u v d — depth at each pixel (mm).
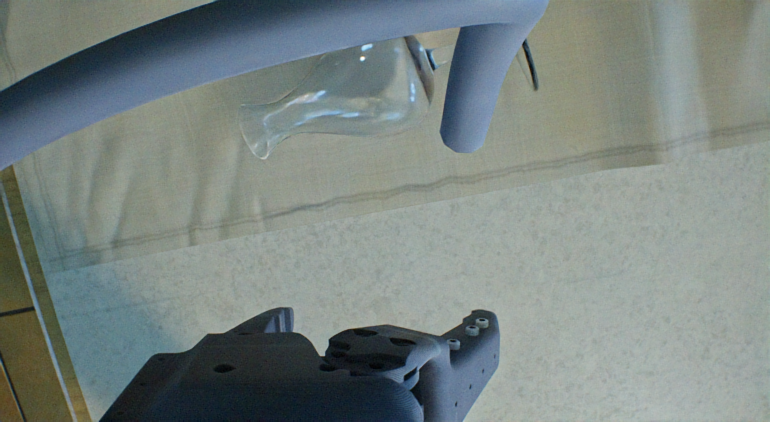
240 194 284
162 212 286
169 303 295
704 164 284
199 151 280
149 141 279
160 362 134
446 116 50
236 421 107
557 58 273
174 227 287
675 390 308
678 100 271
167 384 118
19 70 272
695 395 308
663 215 289
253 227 287
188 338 299
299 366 114
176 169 282
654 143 267
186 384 107
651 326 300
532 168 283
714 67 274
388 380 109
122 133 278
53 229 287
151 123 277
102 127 277
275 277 293
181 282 293
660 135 266
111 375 303
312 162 282
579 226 289
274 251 291
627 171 284
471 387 153
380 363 119
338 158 281
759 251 293
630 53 262
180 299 295
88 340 299
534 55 273
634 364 304
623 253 292
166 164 281
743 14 266
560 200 287
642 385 307
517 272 294
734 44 270
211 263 292
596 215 289
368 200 285
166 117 277
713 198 287
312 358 118
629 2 259
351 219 288
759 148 283
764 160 284
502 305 297
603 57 269
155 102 276
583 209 288
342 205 286
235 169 282
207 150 280
